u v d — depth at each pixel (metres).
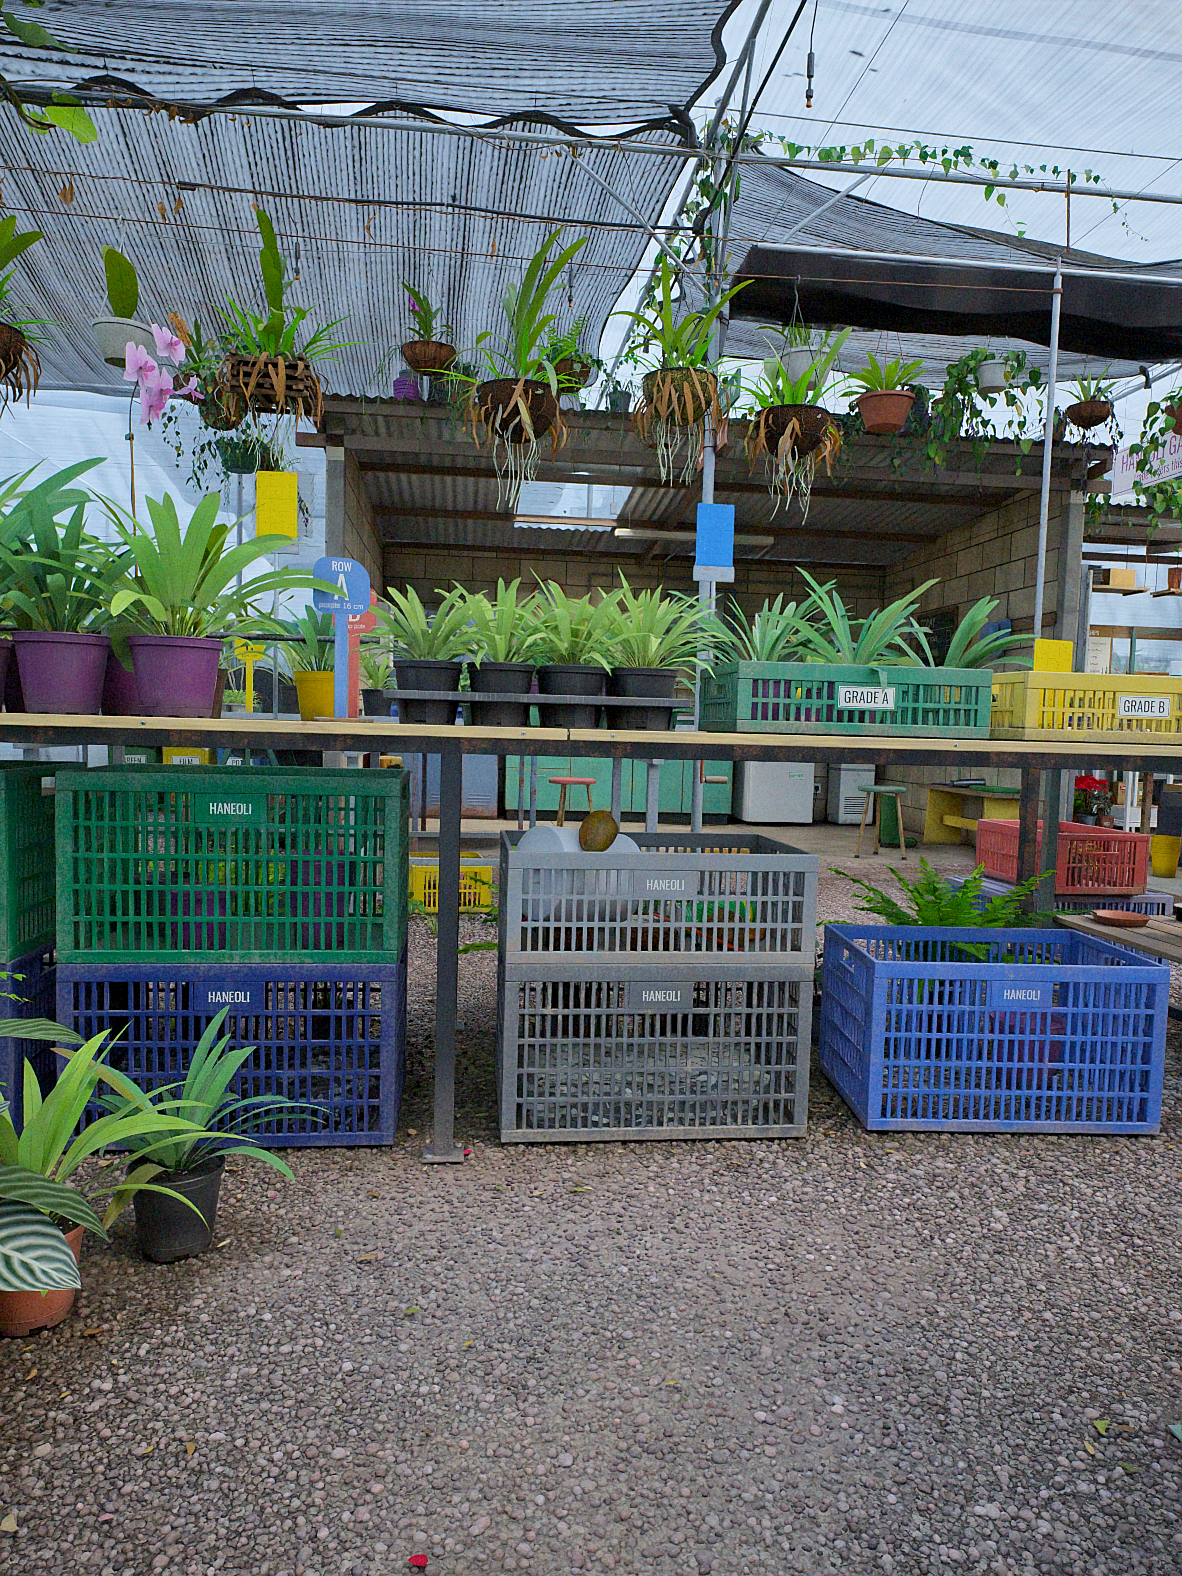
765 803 8.780
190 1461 1.133
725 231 4.315
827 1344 1.390
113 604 1.623
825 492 7.206
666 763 8.767
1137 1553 1.042
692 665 9.237
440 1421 1.216
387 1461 1.146
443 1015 1.917
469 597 1.795
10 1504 1.070
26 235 2.566
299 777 1.906
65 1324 1.386
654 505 7.720
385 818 1.931
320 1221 1.690
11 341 2.547
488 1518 1.064
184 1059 2.150
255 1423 1.203
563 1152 1.984
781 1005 2.234
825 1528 1.069
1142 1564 1.033
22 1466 1.119
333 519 5.991
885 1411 1.256
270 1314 1.416
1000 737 2.111
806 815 8.829
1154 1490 1.137
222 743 1.835
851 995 2.258
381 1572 0.998
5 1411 1.211
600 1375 1.305
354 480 6.552
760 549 8.983
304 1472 1.127
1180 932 2.990
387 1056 1.960
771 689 1.971
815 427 2.751
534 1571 1.001
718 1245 1.649
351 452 6.358
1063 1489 1.134
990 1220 1.756
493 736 1.858
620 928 2.215
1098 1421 1.238
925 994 2.100
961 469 6.815
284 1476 1.120
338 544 6.004
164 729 1.821
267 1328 1.390
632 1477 1.134
